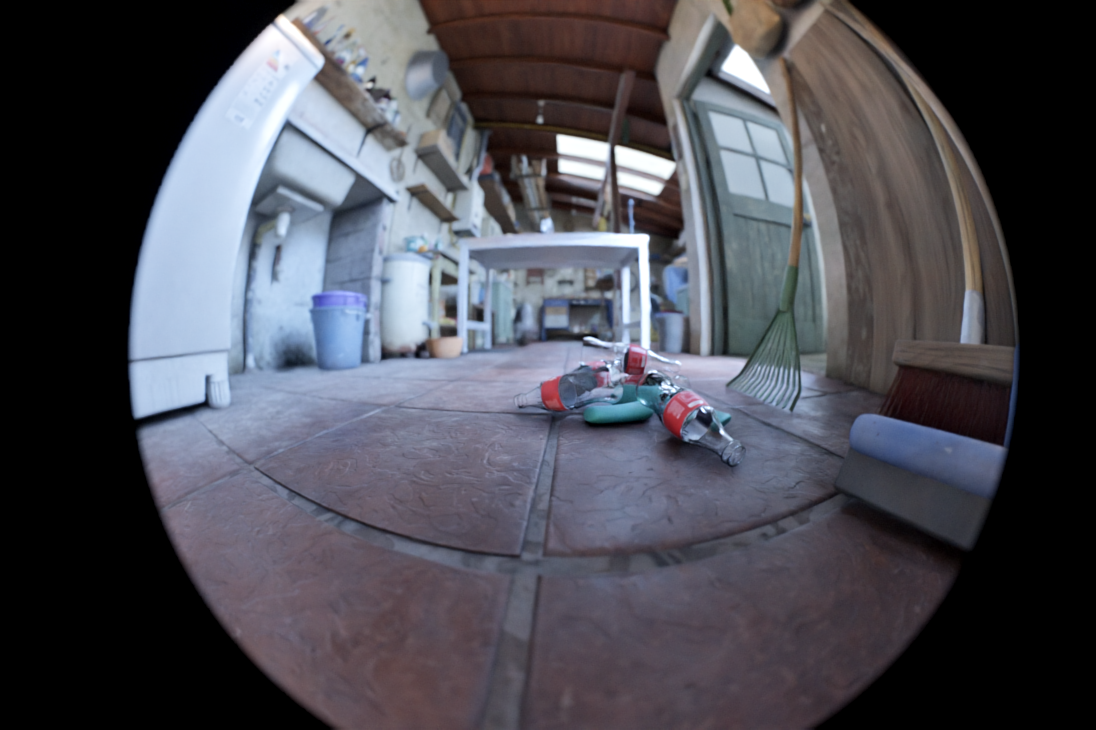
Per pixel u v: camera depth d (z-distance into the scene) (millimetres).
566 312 5294
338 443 224
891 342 312
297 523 89
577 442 294
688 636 62
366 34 490
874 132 195
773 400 396
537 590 97
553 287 5829
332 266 1058
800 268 1447
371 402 415
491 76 1952
